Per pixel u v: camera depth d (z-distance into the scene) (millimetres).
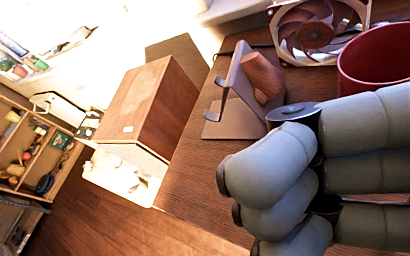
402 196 224
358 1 247
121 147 517
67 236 1930
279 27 340
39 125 2325
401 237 56
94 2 633
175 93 557
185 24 594
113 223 1683
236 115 392
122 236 1565
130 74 626
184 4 538
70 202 2168
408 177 53
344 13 276
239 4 459
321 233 58
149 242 1410
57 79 1405
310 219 59
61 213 2164
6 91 2184
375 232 57
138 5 596
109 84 1160
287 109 56
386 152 54
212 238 1190
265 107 303
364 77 279
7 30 1008
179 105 571
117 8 620
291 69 378
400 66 248
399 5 323
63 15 746
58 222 2117
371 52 248
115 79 1076
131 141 472
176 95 561
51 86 1596
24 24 903
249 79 282
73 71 1186
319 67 349
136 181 945
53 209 2288
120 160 1161
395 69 255
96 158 1311
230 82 260
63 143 2590
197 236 1244
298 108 54
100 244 1652
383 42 235
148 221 1497
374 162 55
